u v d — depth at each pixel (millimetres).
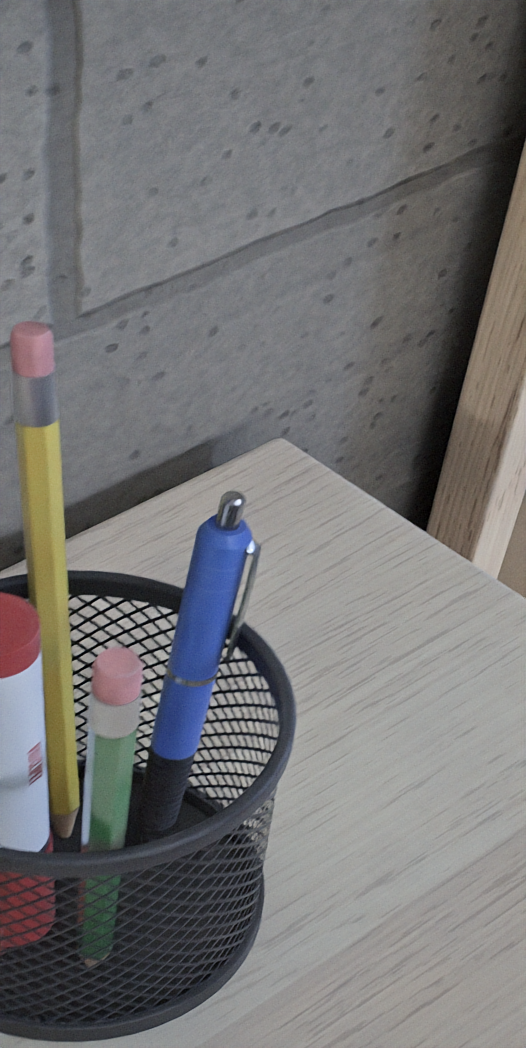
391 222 530
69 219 434
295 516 527
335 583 509
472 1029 414
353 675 486
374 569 514
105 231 446
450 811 456
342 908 434
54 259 441
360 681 484
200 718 386
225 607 355
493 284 567
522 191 534
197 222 468
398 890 439
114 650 270
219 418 546
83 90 405
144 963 416
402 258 549
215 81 433
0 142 400
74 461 511
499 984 423
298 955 424
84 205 434
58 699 394
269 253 500
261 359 538
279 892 435
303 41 444
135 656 269
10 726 331
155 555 511
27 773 349
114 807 315
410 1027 413
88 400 494
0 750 337
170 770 399
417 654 493
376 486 652
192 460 554
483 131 527
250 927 417
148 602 382
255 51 434
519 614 506
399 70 478
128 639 488
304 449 596
